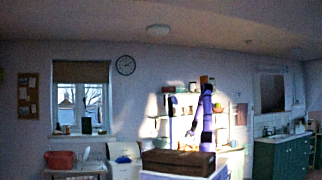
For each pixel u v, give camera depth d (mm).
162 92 2776
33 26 1940
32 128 2301
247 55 3466
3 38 2159
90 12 1775
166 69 2940
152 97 2848
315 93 3782
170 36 2591
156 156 1692
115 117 2666
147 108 2815
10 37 2165
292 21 2147
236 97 3317
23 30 2009
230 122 3172
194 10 1818
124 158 2255
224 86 3252
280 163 3001
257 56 3551
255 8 1920
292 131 3370
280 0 1911
